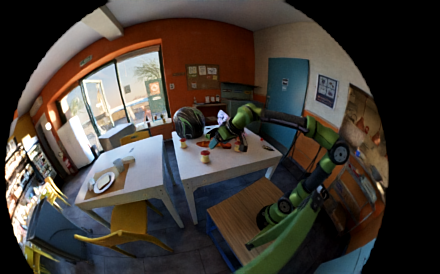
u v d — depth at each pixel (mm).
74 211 1104
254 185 704
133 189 530
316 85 577
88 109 1562
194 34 951
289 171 1508
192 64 1475
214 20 643
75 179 1810
